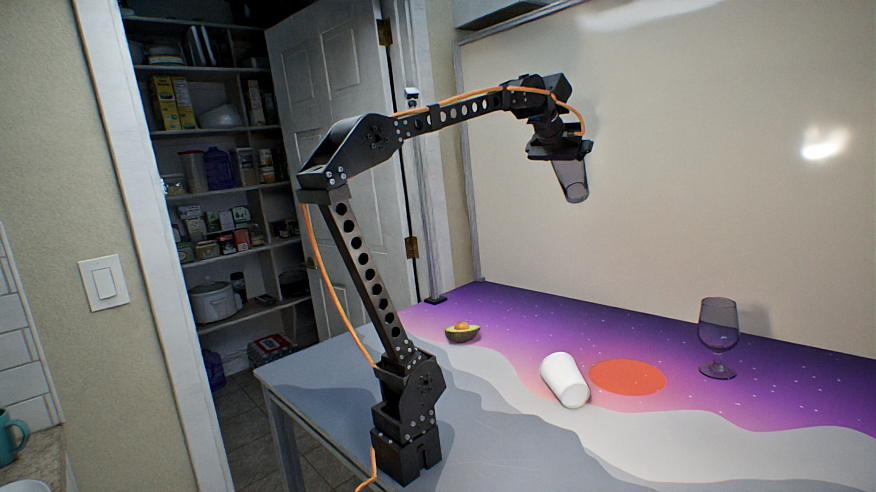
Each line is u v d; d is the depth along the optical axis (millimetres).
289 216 3333
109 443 1034
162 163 2771
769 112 947
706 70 1015
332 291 689
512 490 670
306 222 649
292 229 3095
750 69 954
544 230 1448
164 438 1109
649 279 1223
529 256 1518
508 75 1419
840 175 885
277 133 3203
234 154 2764
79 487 1004
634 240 1230
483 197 1617
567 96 931
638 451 722
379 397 966
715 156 1039
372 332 1325
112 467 1042
